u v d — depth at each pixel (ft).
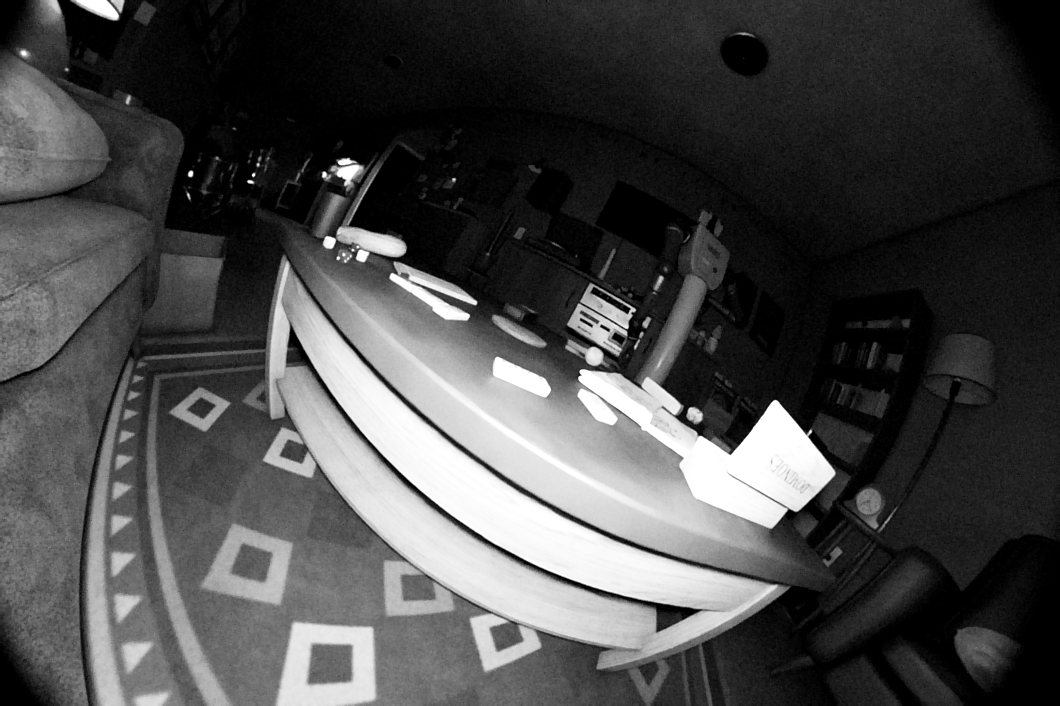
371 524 0.920
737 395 4.996
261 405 1.302
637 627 0.606
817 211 2.081
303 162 10.193
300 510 0.890
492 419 0.478
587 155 6.723
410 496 1.265
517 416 0.531
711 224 3.433
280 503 0.804
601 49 2.538
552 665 0.492
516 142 7.511
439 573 0.831
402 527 1.014
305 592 0.411
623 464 0.530
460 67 4.809
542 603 0.813
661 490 0.466
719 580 0.347
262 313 2.247
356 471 1.183
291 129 7.751
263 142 2.461
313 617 0.307
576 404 0.790
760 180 3.387
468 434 0.492
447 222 6.987
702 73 1.679
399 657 0.341
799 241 3.632
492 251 6.970
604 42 2.238
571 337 5.699
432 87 6.460
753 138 2.324
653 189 6.114
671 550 0.343
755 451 0.362
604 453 0.546
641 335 5.297
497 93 6.412
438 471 0.684
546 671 0.442
